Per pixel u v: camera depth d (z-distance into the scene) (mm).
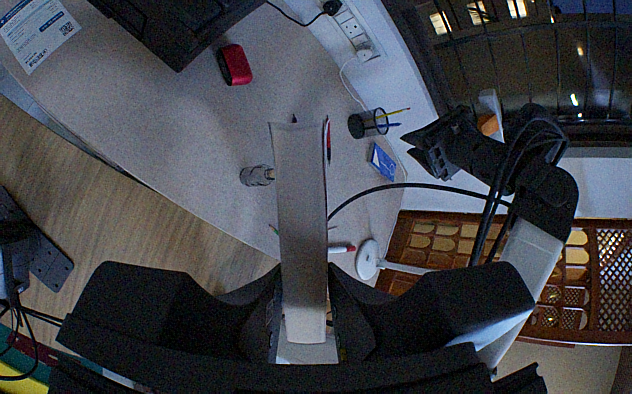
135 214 329
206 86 370
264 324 75
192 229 405
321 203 108
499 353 130
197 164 370
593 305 399
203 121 373
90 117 235
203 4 217
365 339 55
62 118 200
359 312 62
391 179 810
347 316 79
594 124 366
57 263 215
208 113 378
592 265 482
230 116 409
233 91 410
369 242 724
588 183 467
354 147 685
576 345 858
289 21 496
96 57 223
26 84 140
